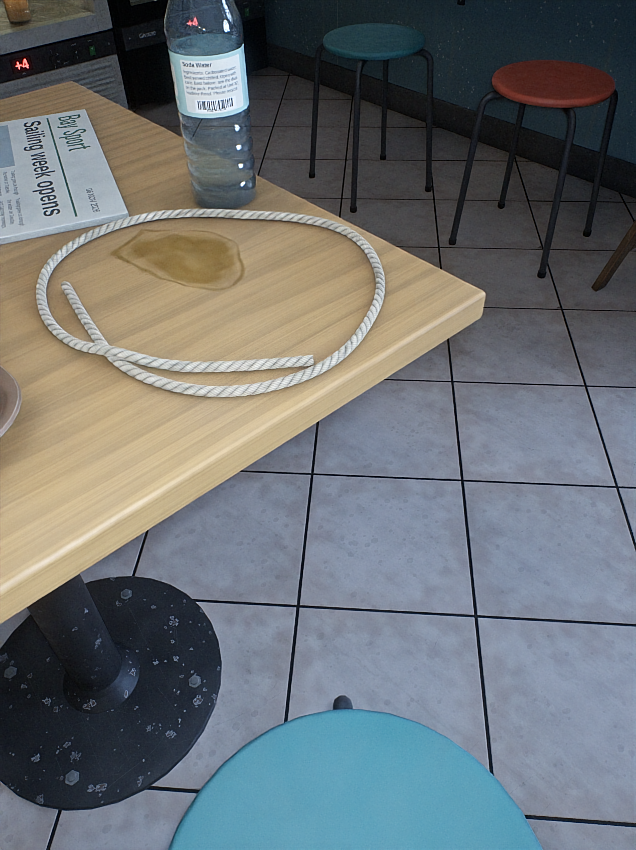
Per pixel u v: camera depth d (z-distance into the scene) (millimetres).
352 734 575
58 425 433
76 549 369
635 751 985
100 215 618
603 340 1668
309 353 479
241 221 618
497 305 1784
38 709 1038
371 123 2685
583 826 918
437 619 1142
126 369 461
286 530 1281
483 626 1131
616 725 1011
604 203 2169
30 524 377
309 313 513
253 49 2979
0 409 430
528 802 940
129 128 781
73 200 640
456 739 1003
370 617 1148
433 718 1025
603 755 982
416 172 2362
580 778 961
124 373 468
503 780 961
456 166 2388
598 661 1083
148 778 966
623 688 1051
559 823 921
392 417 1492
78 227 613
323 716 585
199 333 499
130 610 1156
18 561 359
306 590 1188
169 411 440
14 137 753
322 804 538
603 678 1063
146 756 987
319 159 2460
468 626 1132
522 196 2216
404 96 2691
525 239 2021
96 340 485
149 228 613
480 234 2048
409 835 522
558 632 1120
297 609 1163
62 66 2491
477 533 1266
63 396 453
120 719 1023
